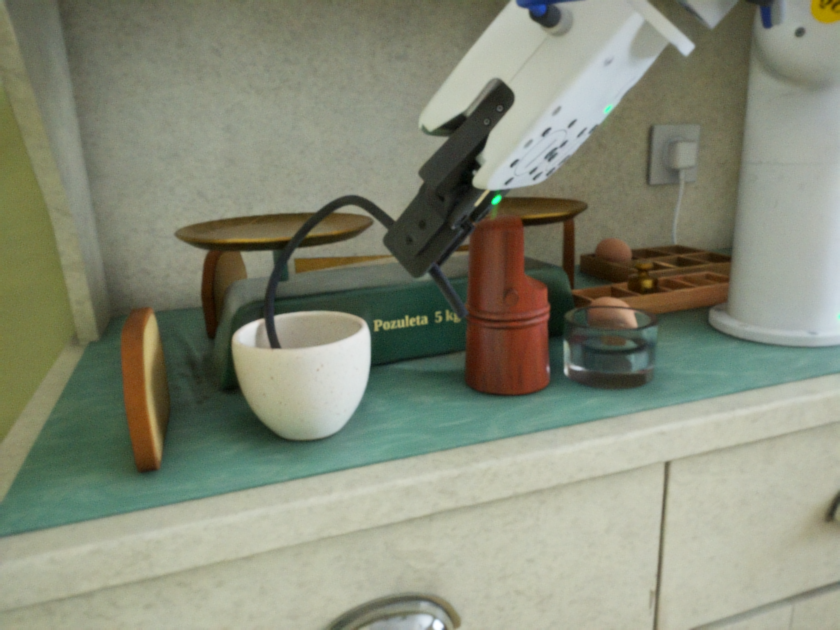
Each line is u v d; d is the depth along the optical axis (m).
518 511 0.428
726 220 1.000
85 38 0.673
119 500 0.357
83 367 0.576
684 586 0.498
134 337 0.376
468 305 0.485
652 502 0.465
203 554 0.342
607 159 0.907
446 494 0.382
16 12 0.490
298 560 0.384
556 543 0.446
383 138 0.799
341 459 0.393
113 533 0.332
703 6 0.256
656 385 0.485
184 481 0.374
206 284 0.619
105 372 0.561
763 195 0.557
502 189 0.345
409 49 0.782
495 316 0.461
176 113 0.718
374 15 0.760
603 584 0.470
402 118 0.800
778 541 0.521
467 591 0.431
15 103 0.512
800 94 0.542
